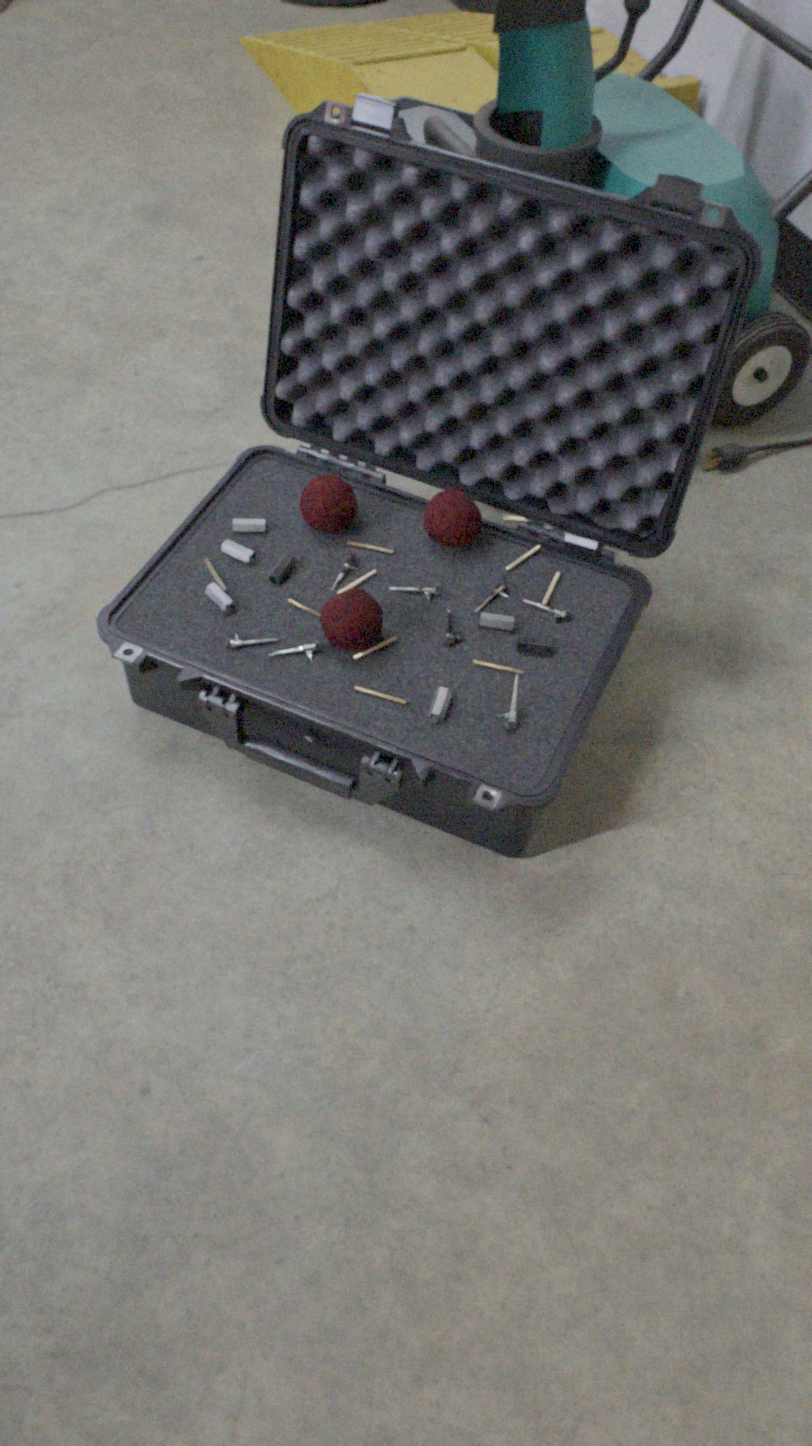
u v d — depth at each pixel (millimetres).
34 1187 935
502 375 1202
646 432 1168
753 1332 896
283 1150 963
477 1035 1033
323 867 1130
